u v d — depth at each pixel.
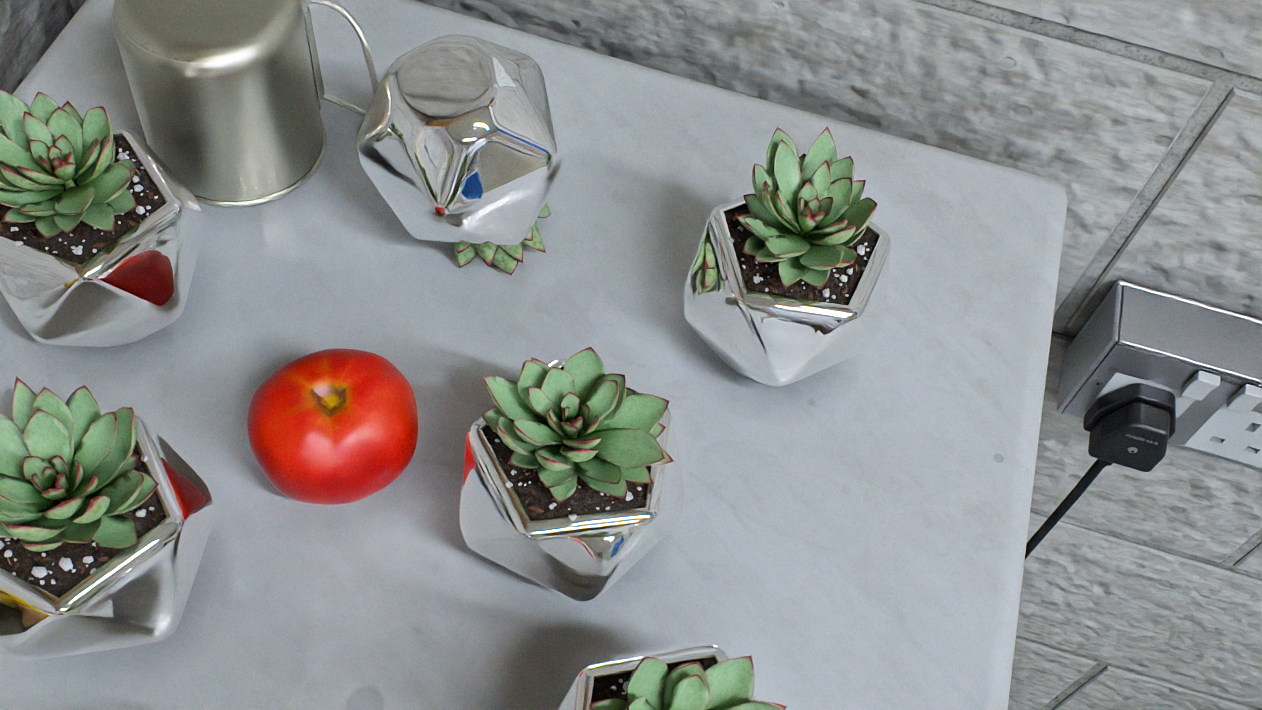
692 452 0.548
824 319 0.508
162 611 0.438
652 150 0.640
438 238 0.545
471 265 0.589
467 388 0.553
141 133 0.609
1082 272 0.778
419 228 0.539
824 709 0.493
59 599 0.410
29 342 0.542
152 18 0.526
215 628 0.484
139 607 0.430
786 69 0.710
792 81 0.716
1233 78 0.641
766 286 0.512
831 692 0.497
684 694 0.394
